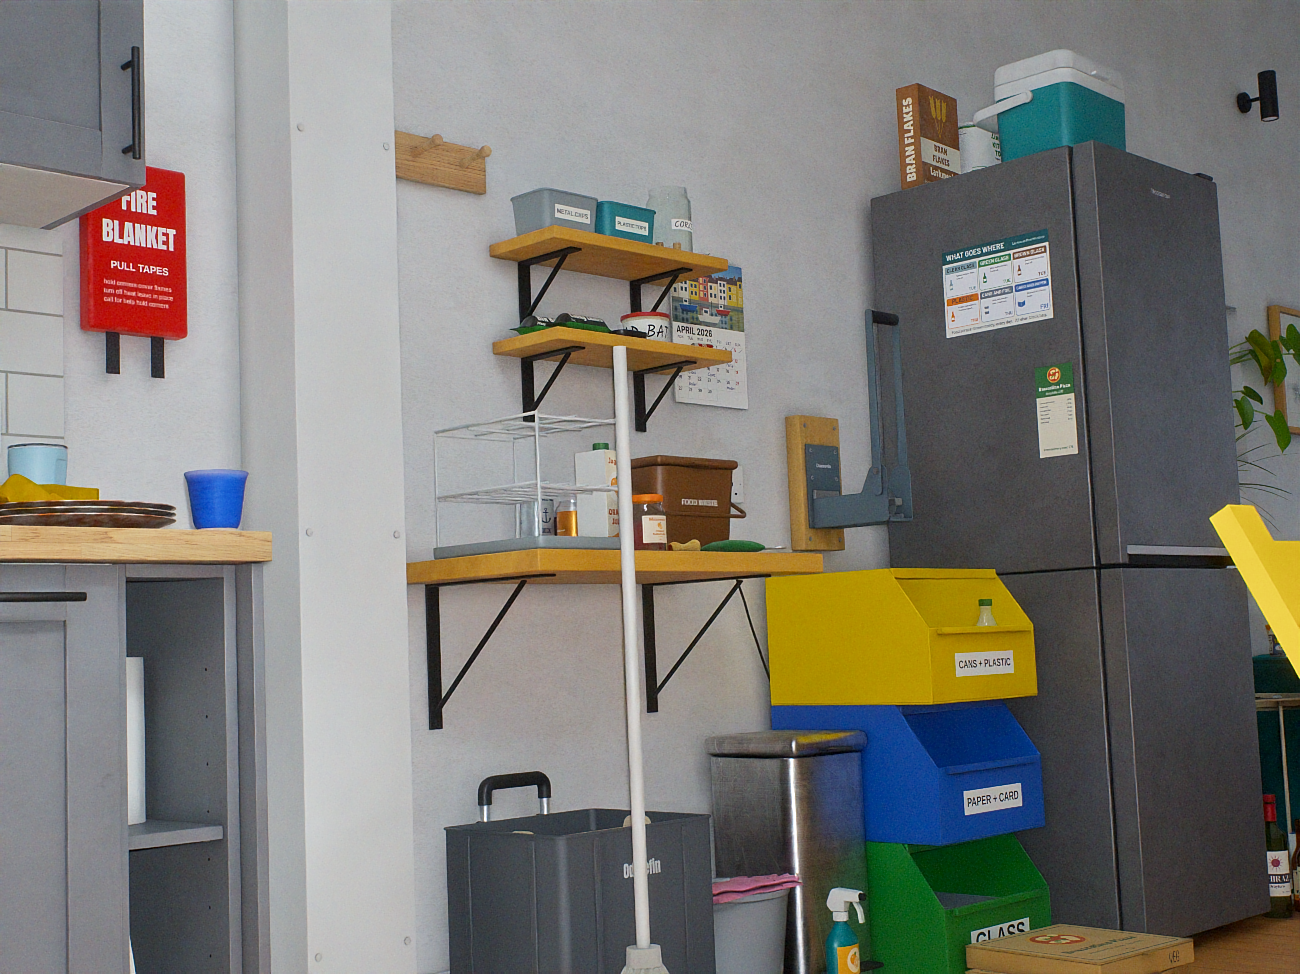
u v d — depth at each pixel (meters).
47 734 2.073
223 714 2.266
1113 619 3.742
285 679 2.829
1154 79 5.481
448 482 3.277
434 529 3.242
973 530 4.015
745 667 3.825
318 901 2.774
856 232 4.276
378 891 2.858
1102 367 3.785
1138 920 3.671
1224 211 5.743
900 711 3.587
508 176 3.464
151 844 2.180
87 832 2.088
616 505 3.185
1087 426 3.813
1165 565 4.002
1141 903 3.667
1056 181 3.889
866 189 4.324
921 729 4.019
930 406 4.118
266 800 2.246
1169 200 4.054
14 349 2.677
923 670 3.541
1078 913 3.776
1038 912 3.721
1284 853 4.207
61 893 2.065
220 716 2.271
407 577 3.128
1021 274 3.945
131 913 2.425
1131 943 3.441
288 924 2.794
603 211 3.430
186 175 2.937
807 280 4.118
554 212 3.323
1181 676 3.871
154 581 2.414
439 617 3.224
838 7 4.315
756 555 3.257
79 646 2.104
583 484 3.008
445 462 3.277
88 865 2.085
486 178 3.422
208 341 2.935
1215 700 3.973
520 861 2.938
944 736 3.972
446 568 3.045
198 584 2.326
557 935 2.862
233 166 3.005
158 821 2.350
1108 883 3.725
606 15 3.713
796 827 3.452
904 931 3.550
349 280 2.939
